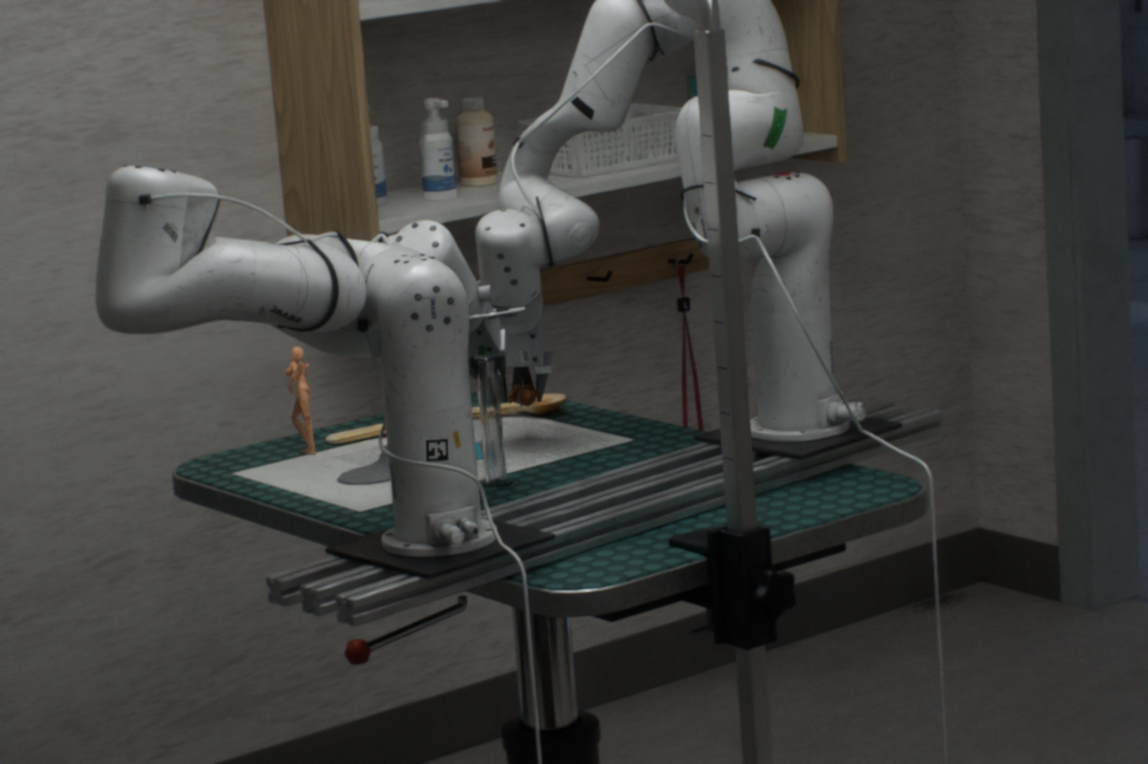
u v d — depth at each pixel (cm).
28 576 437.9
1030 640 526.1
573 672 355.7
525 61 482.0
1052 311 533.8
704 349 513.9
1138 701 489.5
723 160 299.8
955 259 549.2
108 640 447.7
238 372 455.8
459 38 473.3
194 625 456.9
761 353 343.6
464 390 305.5
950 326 550.7
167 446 449.7
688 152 336.3
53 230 433.0
